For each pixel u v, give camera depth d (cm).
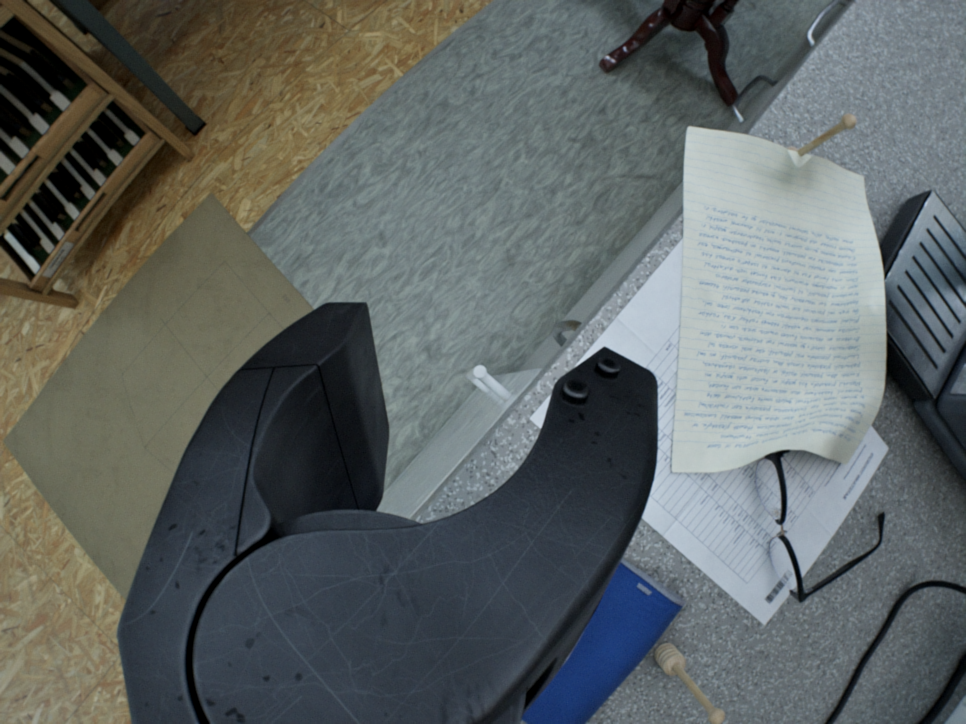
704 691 40.9
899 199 43.4
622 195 133.6
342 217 128.4
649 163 134.3
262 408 10.6
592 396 11.7
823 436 37.6
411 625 7.5
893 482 42.7
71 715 119.5
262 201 127.0
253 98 127.1
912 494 42.9
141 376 123.6
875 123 43.4
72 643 120.0
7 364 120.3
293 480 11.6
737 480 41.3
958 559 43.4
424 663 7.1
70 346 122.3
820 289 42.2
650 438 10.9
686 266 41.2
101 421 122.4
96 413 122.3
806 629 41.8
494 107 131.6
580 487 9.5
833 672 42.0
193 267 125.2
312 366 11.8
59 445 121.1
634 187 133.9
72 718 119.4
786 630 41.6
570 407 11.2
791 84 42.7
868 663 42.3
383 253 129.0
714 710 30.3
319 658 7.0
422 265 129.6
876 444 42.5
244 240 126.3
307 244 127.7
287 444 11.2
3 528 119.2
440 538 8.6
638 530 40.7
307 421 12.1
